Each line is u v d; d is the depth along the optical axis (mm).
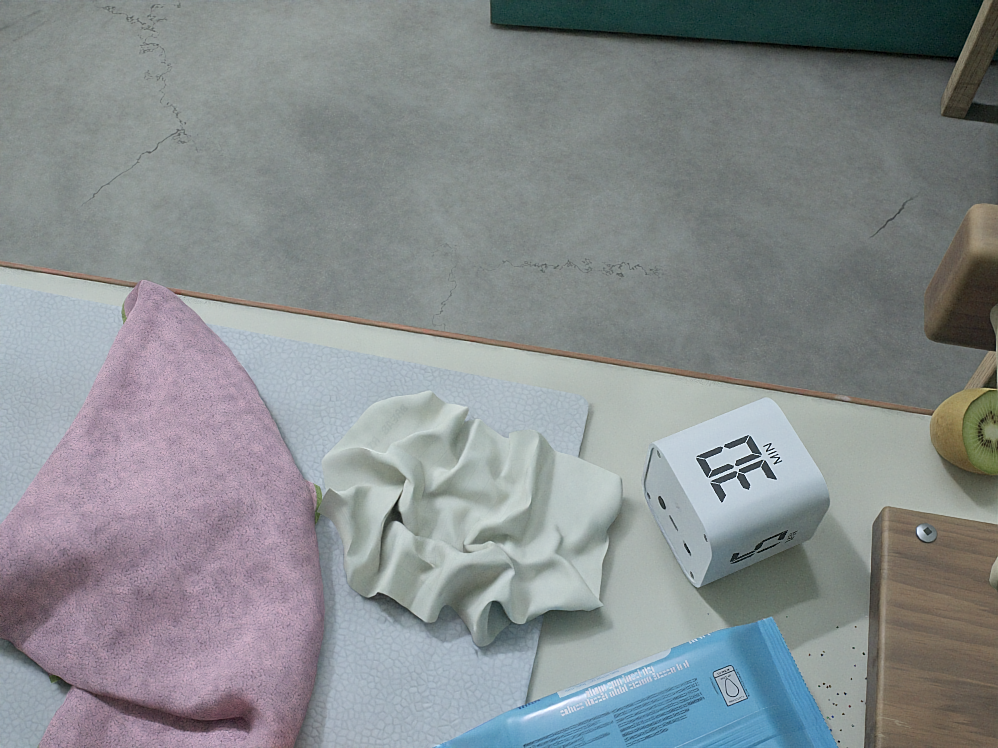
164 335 575
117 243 1599
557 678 515
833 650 521
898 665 495
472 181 1652
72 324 612
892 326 1518
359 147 1687
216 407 553
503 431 576
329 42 1802
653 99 1734
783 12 1726
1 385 592
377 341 609
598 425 582
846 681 513
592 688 460
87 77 1768
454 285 1557
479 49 1792
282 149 1687
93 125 1715
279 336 612
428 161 1672
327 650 519
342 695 508
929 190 1639
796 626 527
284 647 499
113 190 1649
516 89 1746
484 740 459
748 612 531
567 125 1707
